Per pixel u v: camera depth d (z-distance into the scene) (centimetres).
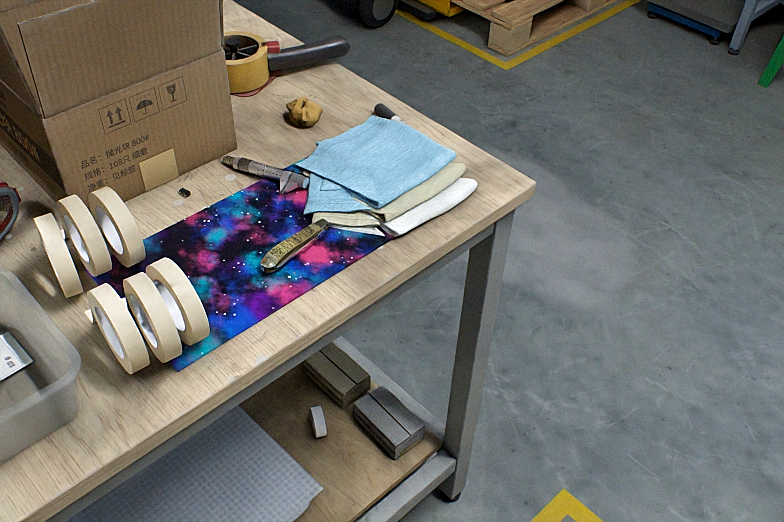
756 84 275.1
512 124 252.8
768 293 200.0
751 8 276.7
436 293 196.9
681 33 301.2
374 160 99.5
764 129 254.6
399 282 90.2
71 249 90.2
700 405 174.0
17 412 73.8
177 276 74.4
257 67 113.4
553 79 273.9
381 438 140.9
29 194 97.1
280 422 146.0
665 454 164.6
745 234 216.5
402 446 139.3
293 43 126.4
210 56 93.8
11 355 77.6
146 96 90.4
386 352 182.6
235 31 118.2
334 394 148.0
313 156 102.6
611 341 186.9
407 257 90.7
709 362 183.0
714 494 158.1
